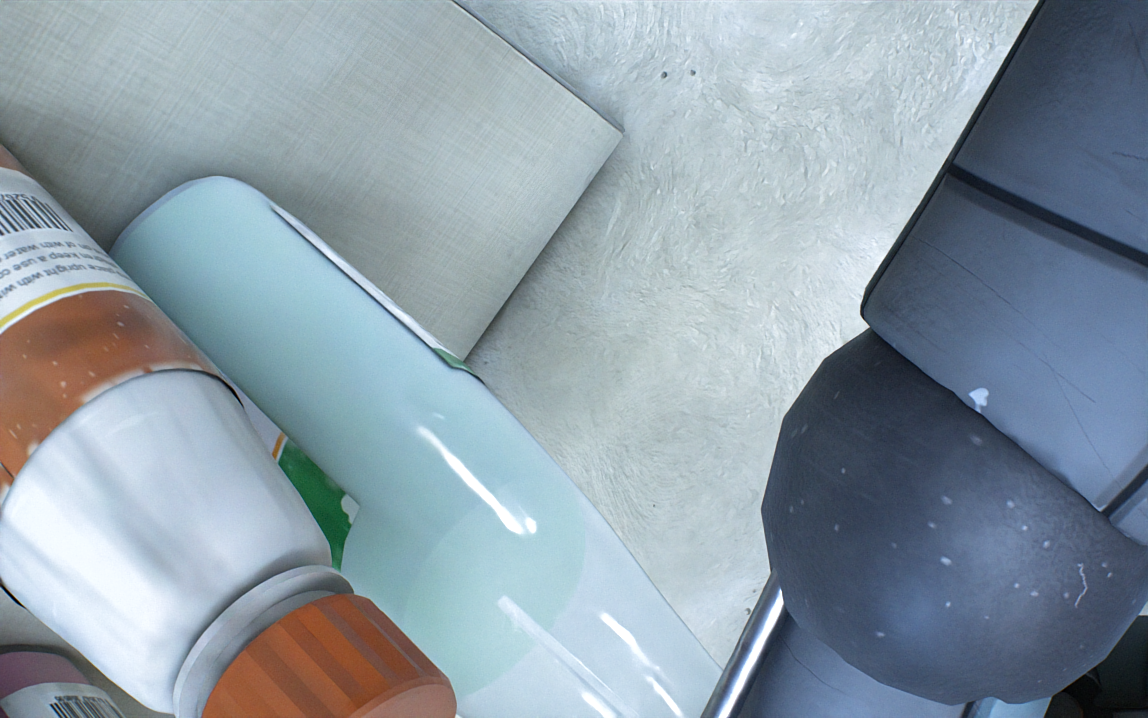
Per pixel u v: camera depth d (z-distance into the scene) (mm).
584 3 518
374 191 416
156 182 356
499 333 506
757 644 101
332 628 221
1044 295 86
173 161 356
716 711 102
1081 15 88
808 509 95
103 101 330
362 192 413
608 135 482
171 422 237
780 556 98
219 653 222
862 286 456
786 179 474
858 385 95
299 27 361
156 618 223
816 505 94
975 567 88
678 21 501
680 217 486
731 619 453
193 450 235
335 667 216
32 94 314
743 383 466
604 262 495
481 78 421
